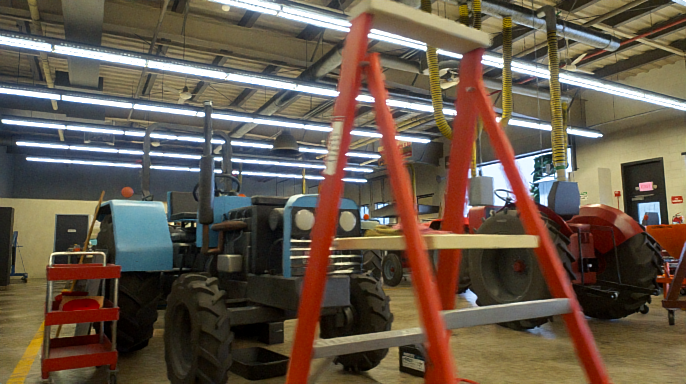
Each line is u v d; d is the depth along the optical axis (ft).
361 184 78.245
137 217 12.688
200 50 31.559
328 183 4.253
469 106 4.896
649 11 27.290
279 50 29.990
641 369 11.092
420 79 35.154
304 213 8.812
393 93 32.851
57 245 51.730
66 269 9.580
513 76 40.038
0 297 29.738
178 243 14.340
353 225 9.458
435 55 18.429
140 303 12.156
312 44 31.109
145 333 12.797
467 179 4.997
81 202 52.964
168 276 13.945
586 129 39.530
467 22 20.130
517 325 16.263
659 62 37.519
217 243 12.107
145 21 26.325
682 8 28.911
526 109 40.273
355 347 4.561
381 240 3.932
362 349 4.601
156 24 26.588
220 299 8.609
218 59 35.155
